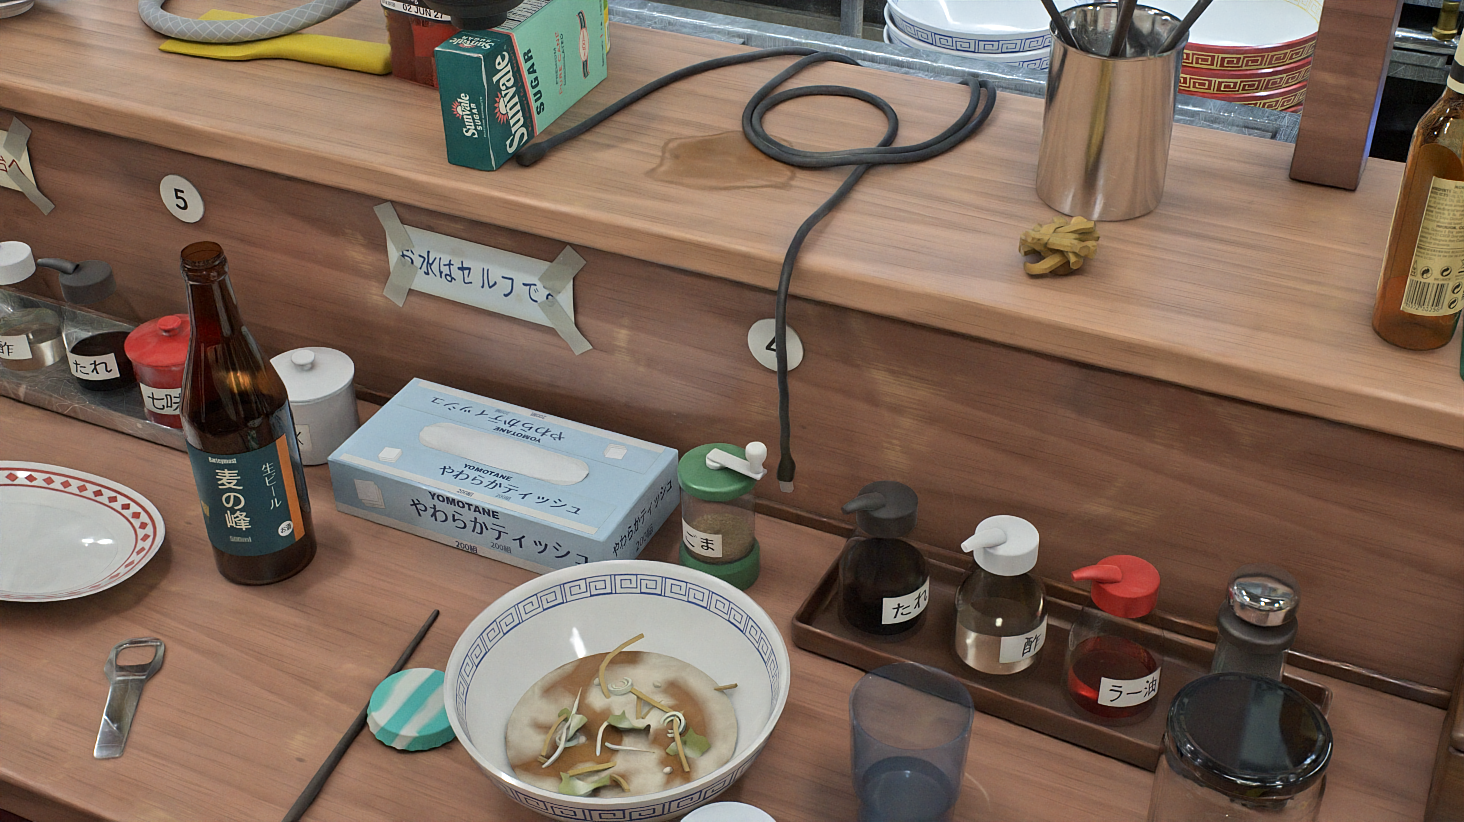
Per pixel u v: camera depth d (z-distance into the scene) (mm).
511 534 1244
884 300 1141
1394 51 2706
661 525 1295
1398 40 2638
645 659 1127
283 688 1166
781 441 1211
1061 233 1138
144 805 1085
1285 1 1714
